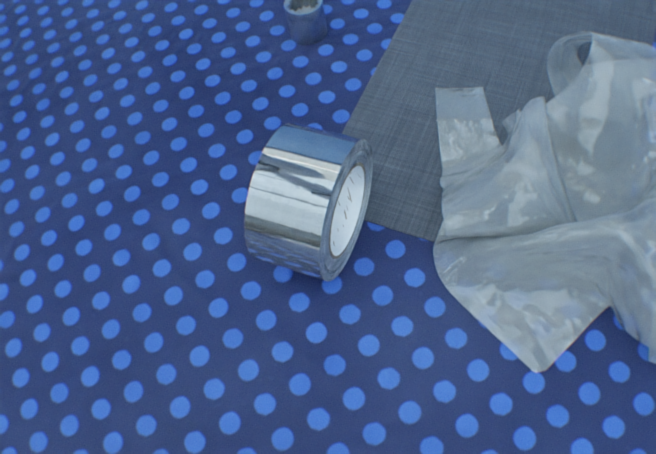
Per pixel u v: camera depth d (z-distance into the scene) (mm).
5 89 682
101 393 477
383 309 500
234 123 618
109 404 472
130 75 671
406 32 669
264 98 633
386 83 630
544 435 436
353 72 643
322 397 465
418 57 647
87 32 722
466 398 457
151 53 687
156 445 452
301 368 479
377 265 522
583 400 447
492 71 629
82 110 649
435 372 469
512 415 447
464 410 452
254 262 532
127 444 453
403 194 556
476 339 481
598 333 474
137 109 641
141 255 544
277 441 449
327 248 453
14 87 682
